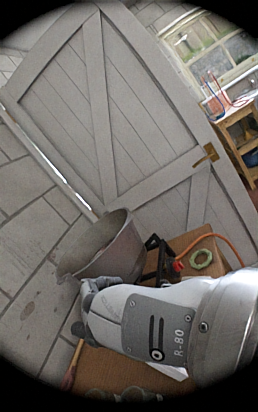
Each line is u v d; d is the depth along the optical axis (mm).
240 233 1055
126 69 785
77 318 724
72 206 1041
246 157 1978
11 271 615
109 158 981
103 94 840
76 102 892
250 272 69
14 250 662
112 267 466
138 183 1032
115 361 482
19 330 532
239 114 1633
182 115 818
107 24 706
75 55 789
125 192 1063
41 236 789
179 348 76
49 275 728
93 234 727
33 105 934
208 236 678
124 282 498
